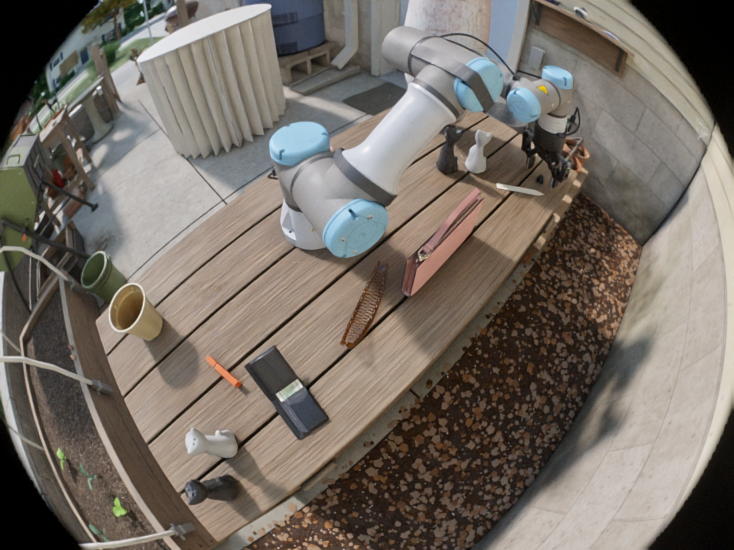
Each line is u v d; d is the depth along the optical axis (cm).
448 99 31.4
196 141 143.0
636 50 55.9
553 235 127.2
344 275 55.2
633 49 57.2
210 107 128.8
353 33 171.7
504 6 105.3
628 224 128.2
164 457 39.1
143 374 45.9
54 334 76.8
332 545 73.1
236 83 124.4
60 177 127.4
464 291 53.4
